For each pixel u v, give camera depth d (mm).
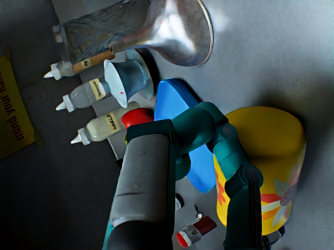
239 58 224
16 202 594
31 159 619
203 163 414
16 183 598
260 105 228
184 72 336
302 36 146
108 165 703
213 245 599
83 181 675
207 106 159
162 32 245
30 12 606
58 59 649
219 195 210
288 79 180
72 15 643
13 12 582
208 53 259
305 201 216
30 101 619
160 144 88
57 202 644
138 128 100
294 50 160
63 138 656
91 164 685
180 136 123
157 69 412
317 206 200
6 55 581
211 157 376
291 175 159
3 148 582
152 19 247
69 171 661
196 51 251
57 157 649
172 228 67
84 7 656
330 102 148
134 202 67
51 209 635
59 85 652
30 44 613
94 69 672
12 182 593
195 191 526
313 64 149
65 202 653
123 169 82
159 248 56
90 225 677
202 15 228
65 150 658
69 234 651
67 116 661
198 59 265
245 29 196
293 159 151
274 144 159
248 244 98
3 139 583
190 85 338
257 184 126
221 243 530
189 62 271
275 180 157
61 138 654
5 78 584
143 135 95
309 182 202
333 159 164
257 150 158
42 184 629
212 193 444
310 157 191
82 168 675
